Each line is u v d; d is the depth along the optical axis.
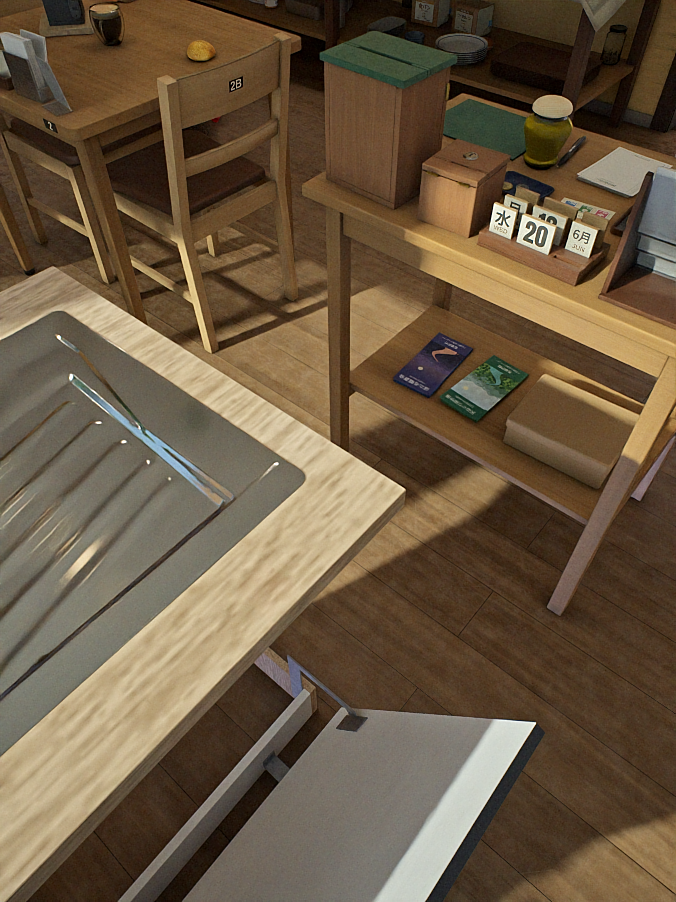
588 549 1.314
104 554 0.625
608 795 1.276
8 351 0.799
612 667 1.438
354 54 1.051
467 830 0.699
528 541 1.647
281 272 2.401
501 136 1.311
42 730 0.512
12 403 0.747
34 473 0.691
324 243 2.523
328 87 1.090
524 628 1.496
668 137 3.073
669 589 1.560
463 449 1.452
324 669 1.435
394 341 1.686
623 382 2.018
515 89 2.799
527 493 1.744
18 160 2.285
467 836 0.695
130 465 0.697
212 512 0.657
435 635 1.486
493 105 1.414
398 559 1.614
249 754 1.217
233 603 0.580
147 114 1.691
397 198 1.131
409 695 1.398
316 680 1.198
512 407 1.531
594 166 1.222
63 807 0.477
